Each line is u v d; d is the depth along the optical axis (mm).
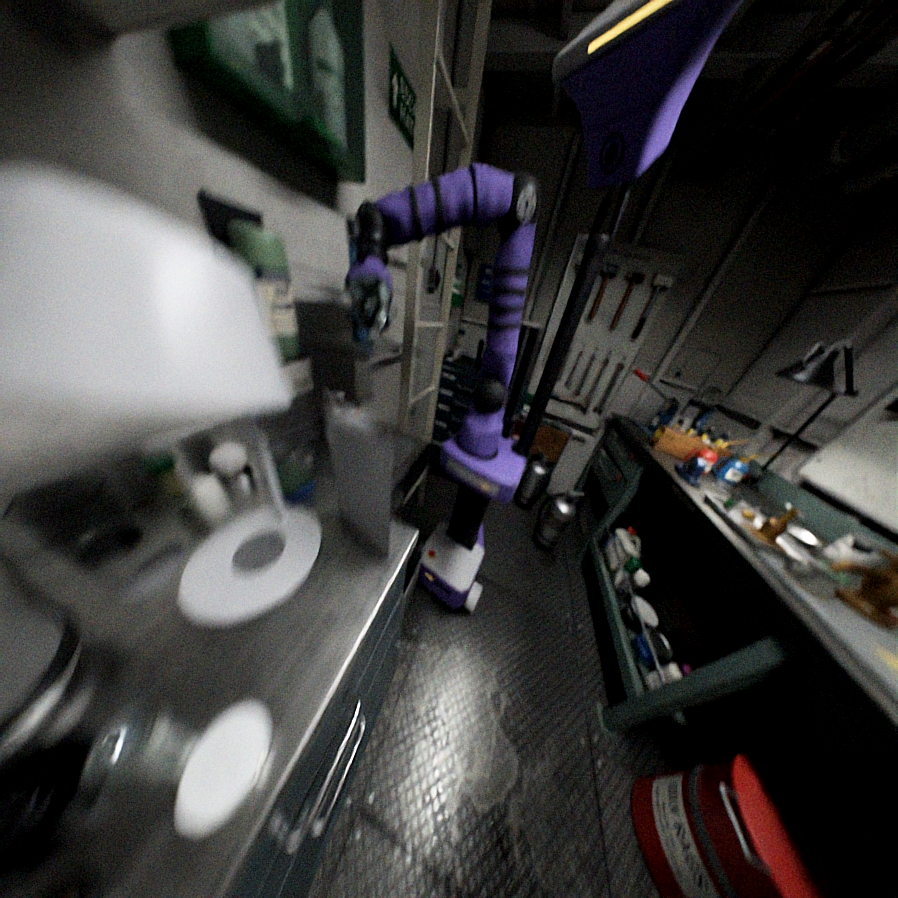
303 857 374
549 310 1597
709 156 953
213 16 190
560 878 635
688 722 804
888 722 349
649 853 667
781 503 936
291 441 624
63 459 285
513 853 656
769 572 563
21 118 203
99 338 117
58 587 257
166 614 263
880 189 896
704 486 933
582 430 1894
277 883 285
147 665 227
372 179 627
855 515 733
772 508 908
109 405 310
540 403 689
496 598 1310
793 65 604
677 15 269
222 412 453
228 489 426
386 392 1080
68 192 110
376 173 634
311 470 591
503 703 941
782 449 952
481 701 934
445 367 1595
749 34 681
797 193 987
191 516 367
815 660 447
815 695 738
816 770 626
